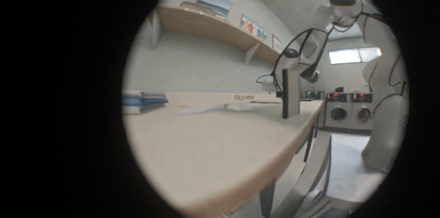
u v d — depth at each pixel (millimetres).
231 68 700
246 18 736
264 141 95
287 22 1536
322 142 1205
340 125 1388
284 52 262
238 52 741
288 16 1322
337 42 1712
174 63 319
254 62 916
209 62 536
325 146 1057
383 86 79
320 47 254
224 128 129
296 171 523
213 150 64
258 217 138
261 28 957
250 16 799
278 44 1310
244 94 804
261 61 1006
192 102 441
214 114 229
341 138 269
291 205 271
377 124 89
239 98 760
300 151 828
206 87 537
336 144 239
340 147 210
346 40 1451
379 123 82
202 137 85
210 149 65
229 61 677
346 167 110
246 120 188
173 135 64
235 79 741
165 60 257
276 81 340
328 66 2114
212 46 531
